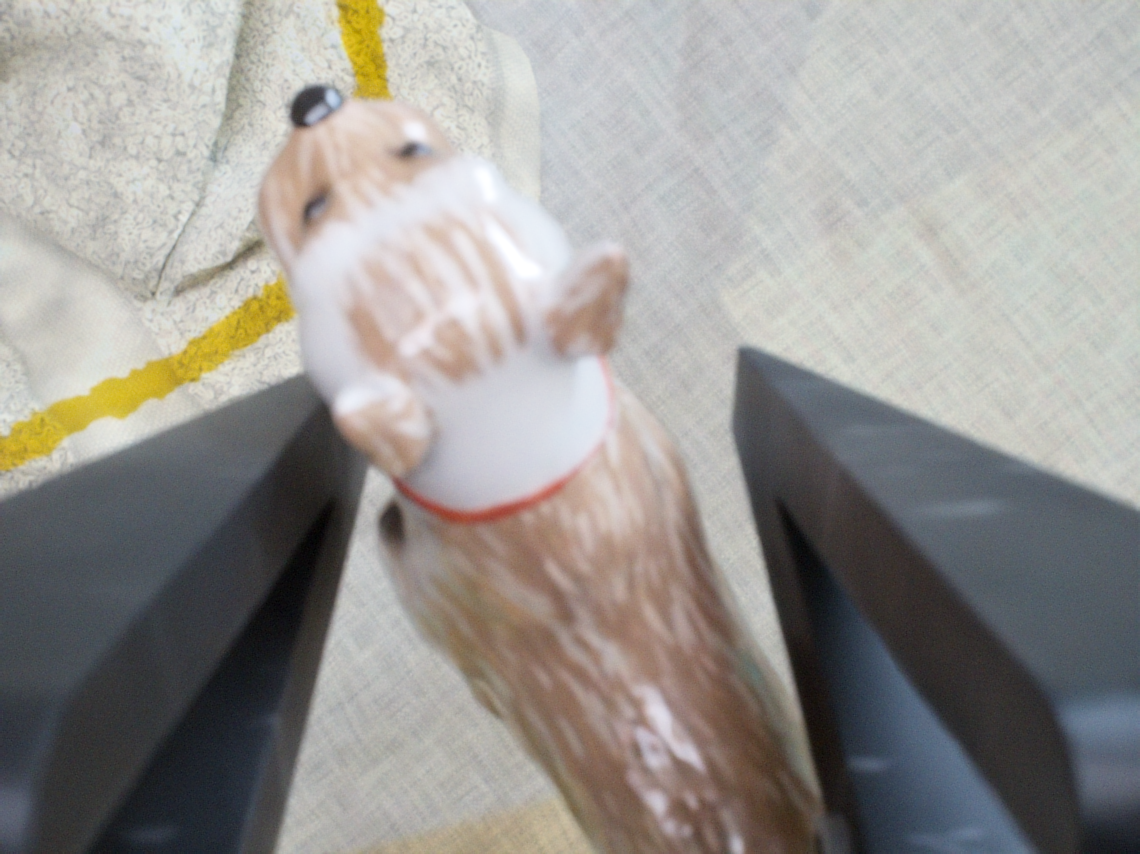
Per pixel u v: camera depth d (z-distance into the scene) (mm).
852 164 325
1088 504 99
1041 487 103
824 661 120
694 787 126
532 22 340
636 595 126
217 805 111
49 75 319
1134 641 80
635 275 331
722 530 323
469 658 133
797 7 330
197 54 312
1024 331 316
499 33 332
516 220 112
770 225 327
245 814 111
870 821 111
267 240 122
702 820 126
